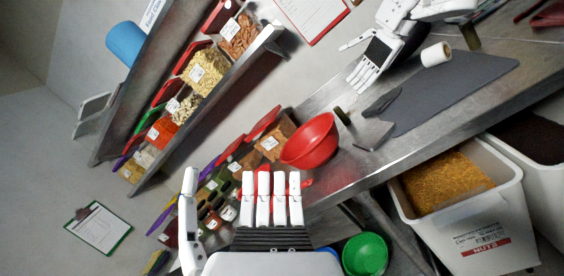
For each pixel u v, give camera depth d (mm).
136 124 1415
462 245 607
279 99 1138
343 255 998
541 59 336
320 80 1045
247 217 228
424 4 382
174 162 1545
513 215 512
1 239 868
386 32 470
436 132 415
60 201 1126
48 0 1047
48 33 1157
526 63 356
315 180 638
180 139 1152
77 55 1203
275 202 243
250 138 952
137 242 1326
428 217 558
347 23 890
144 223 1425
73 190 1204
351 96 925
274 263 90
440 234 594
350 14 869
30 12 1102
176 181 1658
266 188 248
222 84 838
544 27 376
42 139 1207
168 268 1042
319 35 918
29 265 897
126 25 884
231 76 814
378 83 810
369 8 844
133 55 899
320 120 735
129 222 1355
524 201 490
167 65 1096
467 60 492
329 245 1238
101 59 1191
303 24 903
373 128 580
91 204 1224
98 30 1095
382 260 932
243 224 222
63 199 1142
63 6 1051
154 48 850
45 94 1346
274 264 90
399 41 465
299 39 961
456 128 385
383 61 508
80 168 1296
